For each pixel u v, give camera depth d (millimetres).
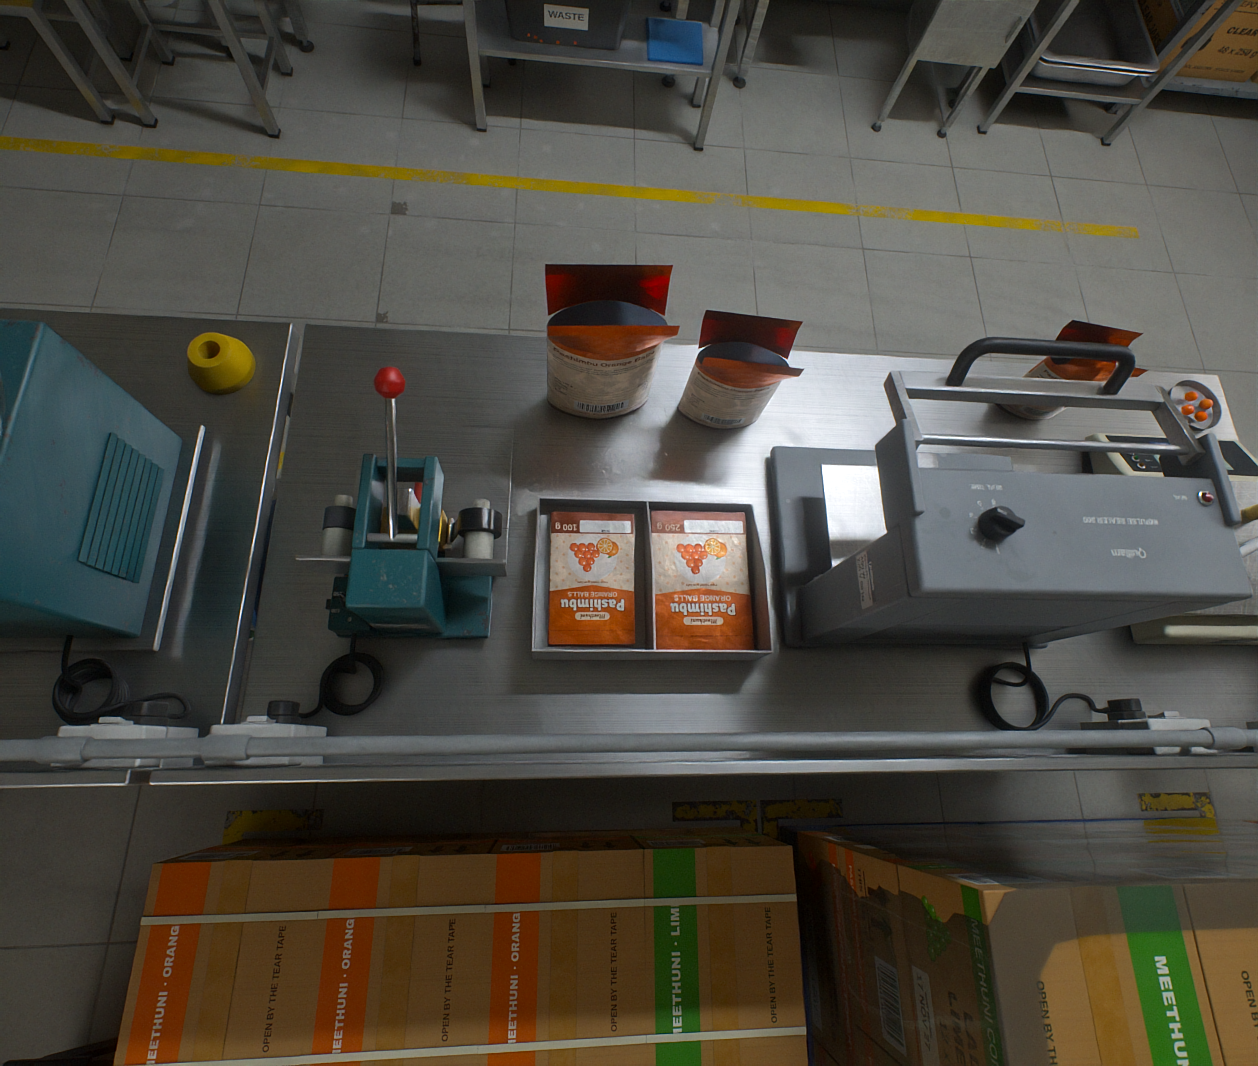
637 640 1038
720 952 1326
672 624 1028
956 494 741
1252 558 1084
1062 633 970
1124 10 2577
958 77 2755
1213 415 1299
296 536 1033
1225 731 867
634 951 1311
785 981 1325
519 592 1045
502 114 2425
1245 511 1107
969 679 1083
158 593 957
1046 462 1226
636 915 1331
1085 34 2591
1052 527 742
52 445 761
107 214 2122
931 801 1847
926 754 1038
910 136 2620
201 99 2299
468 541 931
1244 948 958
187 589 991
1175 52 2587
